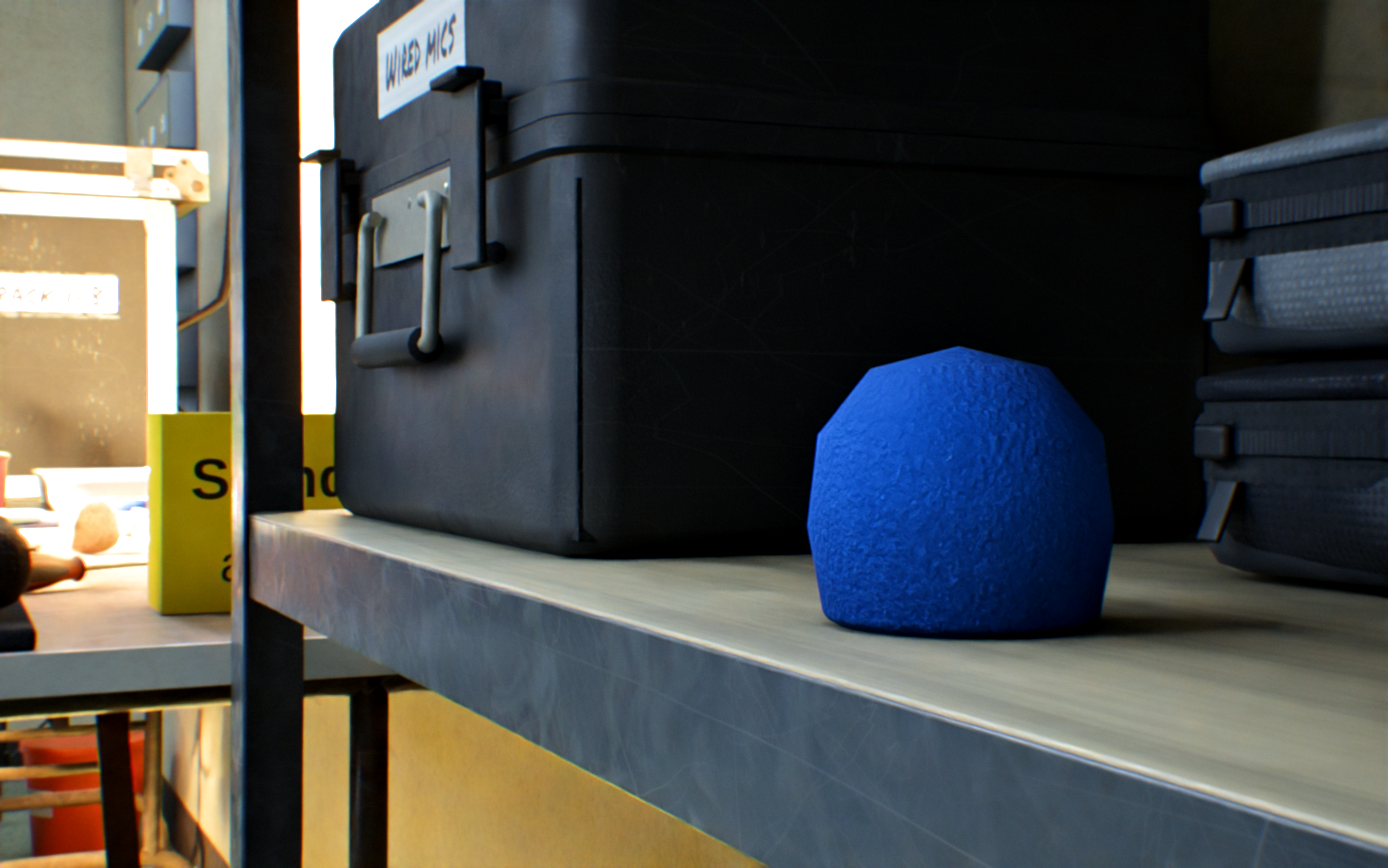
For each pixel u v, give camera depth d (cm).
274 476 95.8
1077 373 68.8
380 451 83.5
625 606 47.0
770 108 63.4
